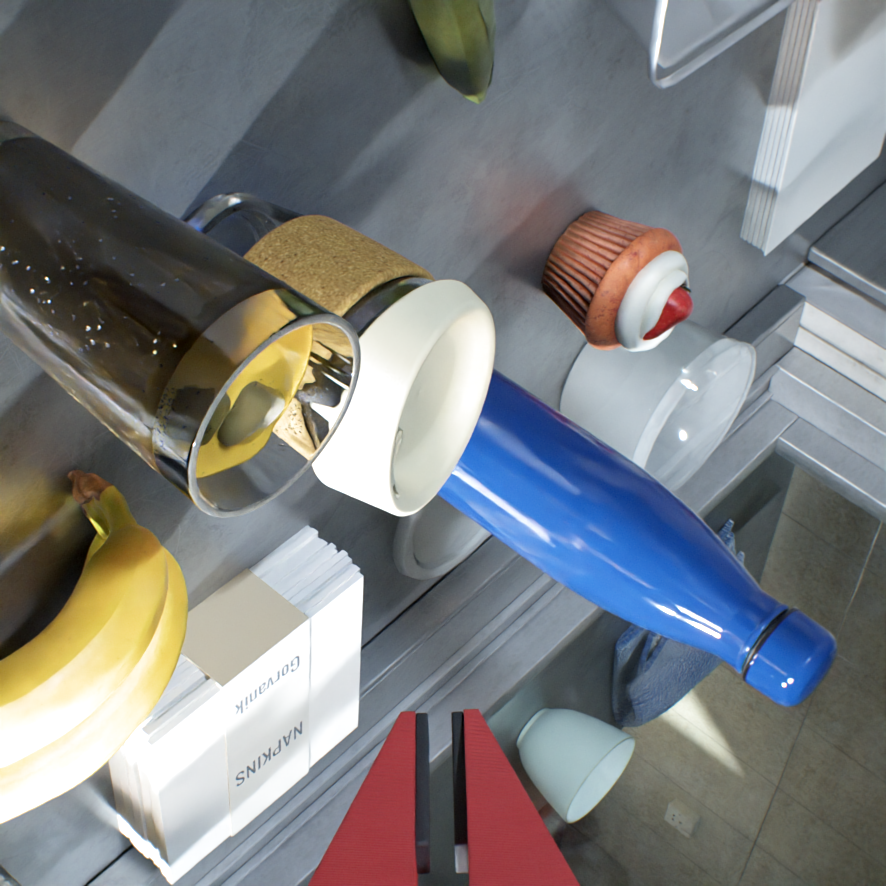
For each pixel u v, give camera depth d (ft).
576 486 2.663
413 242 2.693
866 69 3.506
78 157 2.010
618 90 2.907
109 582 2.189
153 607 2.196
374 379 2.006
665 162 3.209
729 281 3.809
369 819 0.827
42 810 2.857
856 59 3.434
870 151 3.806
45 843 2.932
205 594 2.847
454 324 2.133
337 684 3.086
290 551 2.929
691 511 2.670
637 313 2.983
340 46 2.261
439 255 2.778
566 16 2.641
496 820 0.819
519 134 2.744
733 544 4.579
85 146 2.008
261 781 3.076
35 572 2.440
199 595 2.834
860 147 3.742
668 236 3.018
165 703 2.732
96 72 1.949
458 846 0.824
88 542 2.498
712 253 3.640
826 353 4.105
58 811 2.900
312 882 0.785
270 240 2.132
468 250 2.839
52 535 2.419
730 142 3.380
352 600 2.927
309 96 2.275
